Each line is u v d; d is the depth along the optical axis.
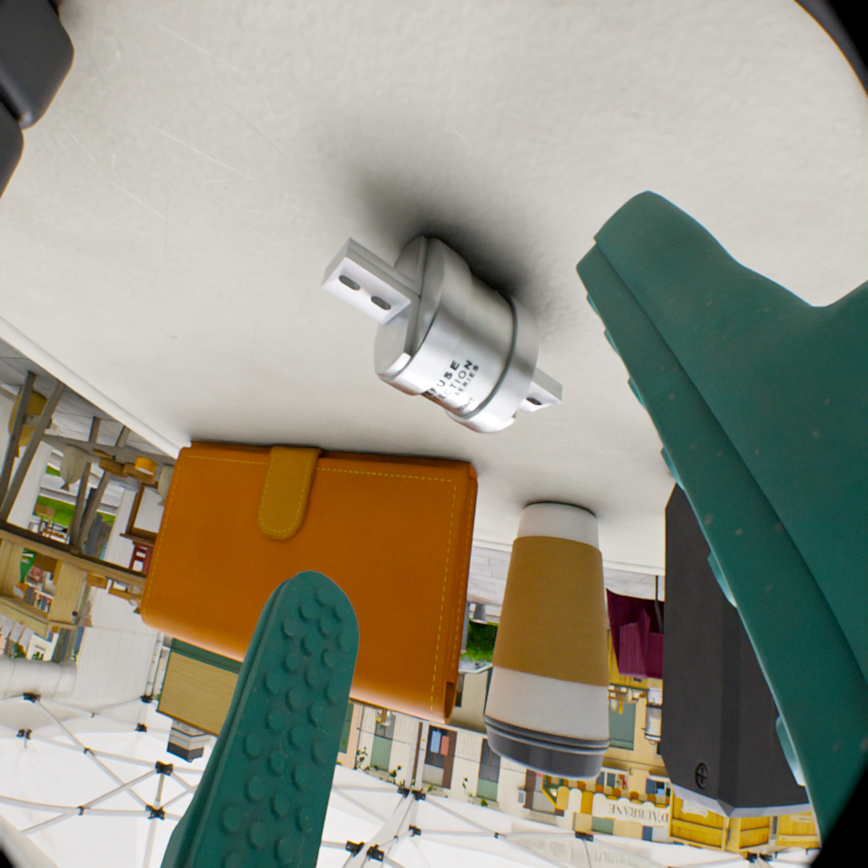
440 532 0.216
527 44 0.069
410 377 0.100
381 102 0.083
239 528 0.256
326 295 0.136
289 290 0.138
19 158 0.068
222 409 0.237
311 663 0.077
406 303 0.101
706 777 0.138
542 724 0.211
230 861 0.052
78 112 0.094
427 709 0.197
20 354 2.597
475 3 0.066
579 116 0.077
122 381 0.232
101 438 3.947
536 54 0.070
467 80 0.076
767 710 0.136
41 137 0.101
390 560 0.220
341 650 0.082
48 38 0.068
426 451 0.229
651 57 0.066
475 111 0.081
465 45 0.072
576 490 0.233
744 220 0.086
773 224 0.084
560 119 0.079
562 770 0.205
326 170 0.098
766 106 0.067
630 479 0.207
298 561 0.237
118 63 0.083
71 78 0.087
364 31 0.073
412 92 0.080
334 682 0.078
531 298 0.120
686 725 0.152
